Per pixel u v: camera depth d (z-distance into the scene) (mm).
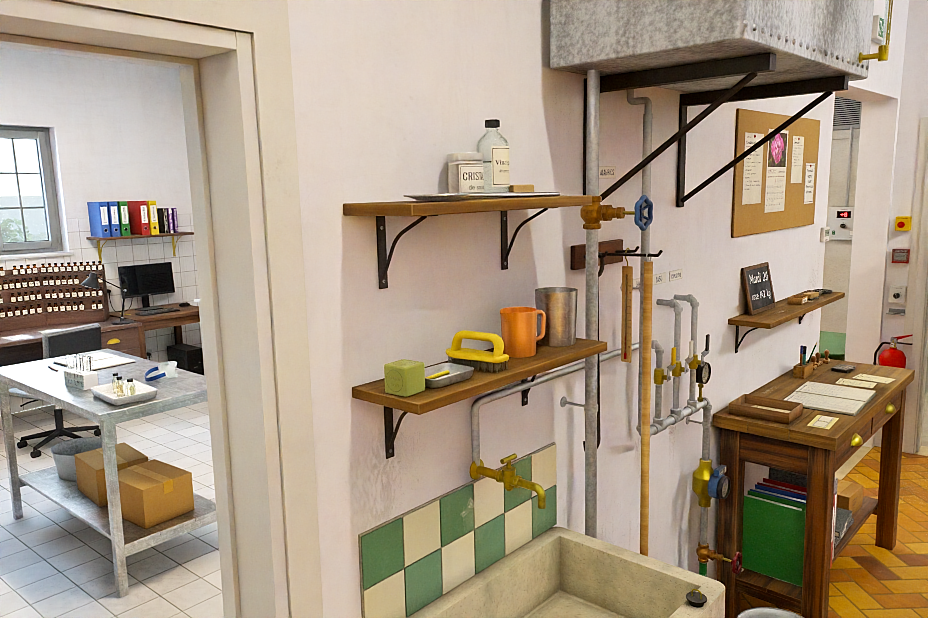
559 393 2147
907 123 4759
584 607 2060
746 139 2967
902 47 4677
